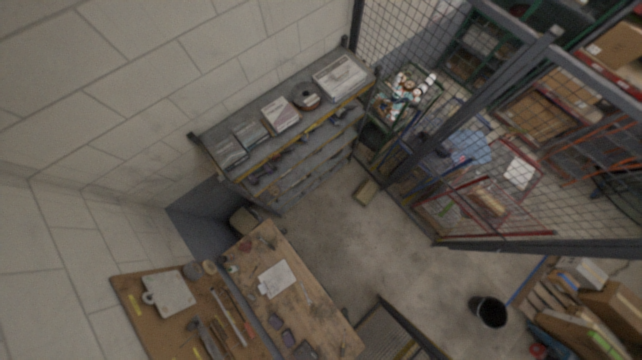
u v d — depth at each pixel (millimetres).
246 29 1018
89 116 862
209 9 856
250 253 1867
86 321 725
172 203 1681
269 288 1782
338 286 2610
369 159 2902
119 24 717
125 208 1282
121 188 1242
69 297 730
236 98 1301
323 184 2997
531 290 2529
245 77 1227
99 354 694
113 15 691
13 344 551
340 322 1717
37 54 647
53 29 631
